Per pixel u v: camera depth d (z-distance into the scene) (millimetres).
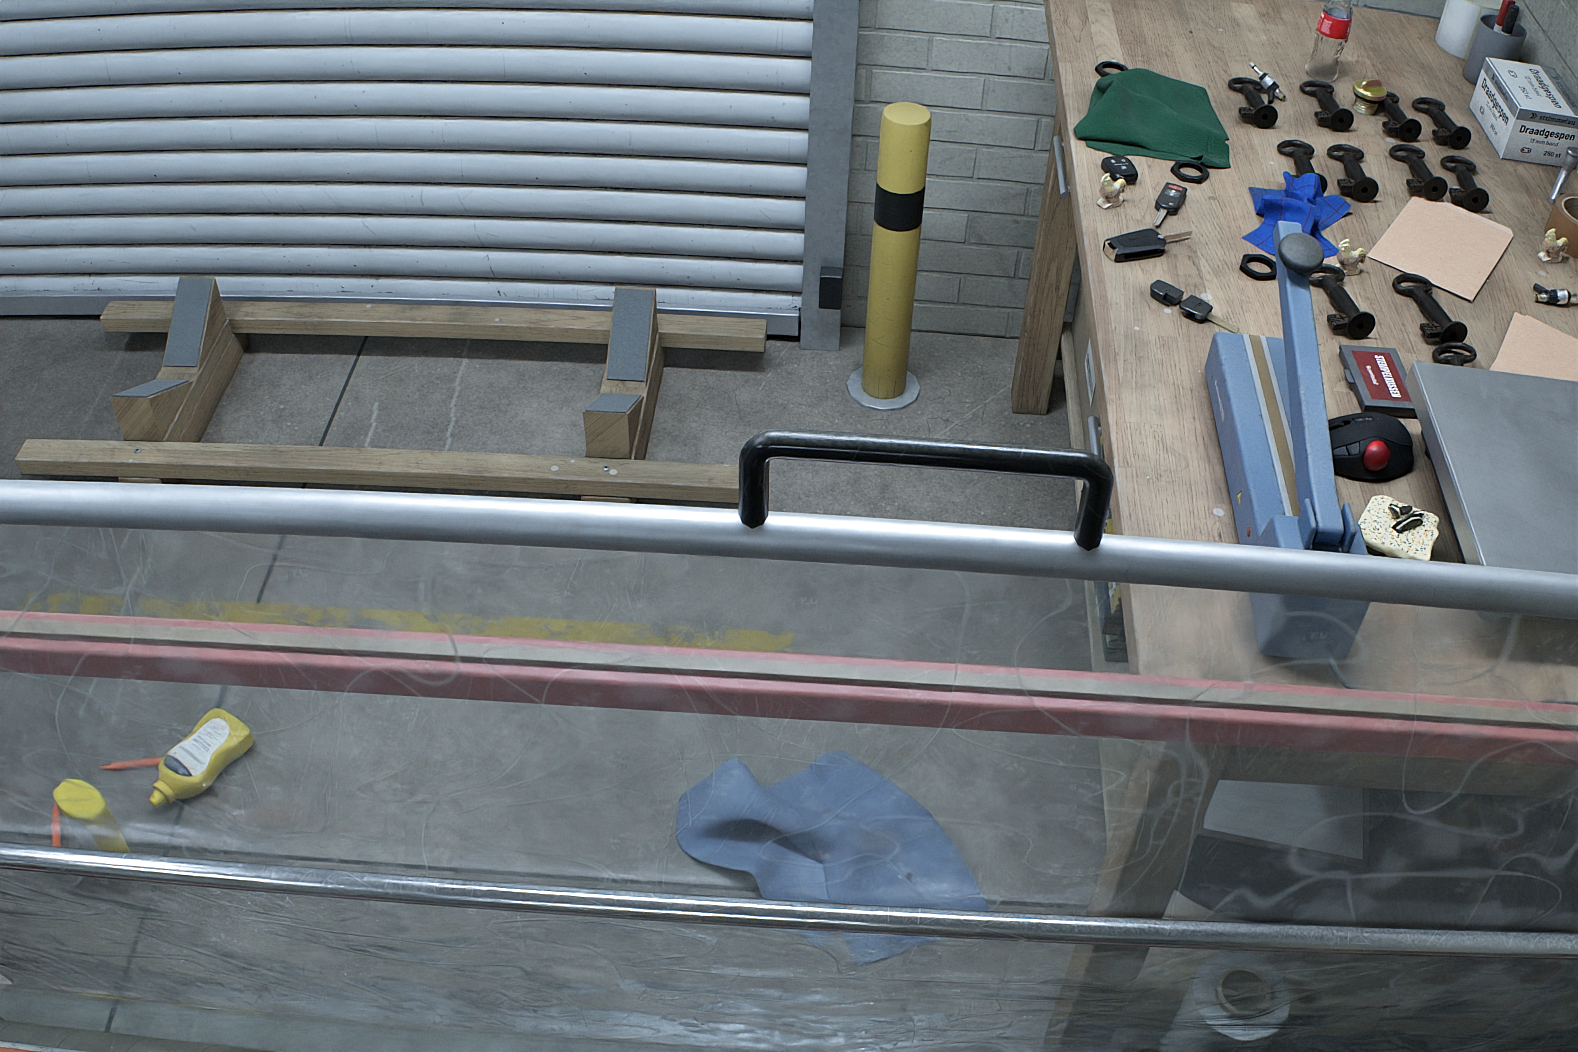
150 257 2873
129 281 2924
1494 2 2210
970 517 2749
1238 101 2081
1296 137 2027
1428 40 2303
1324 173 1967
